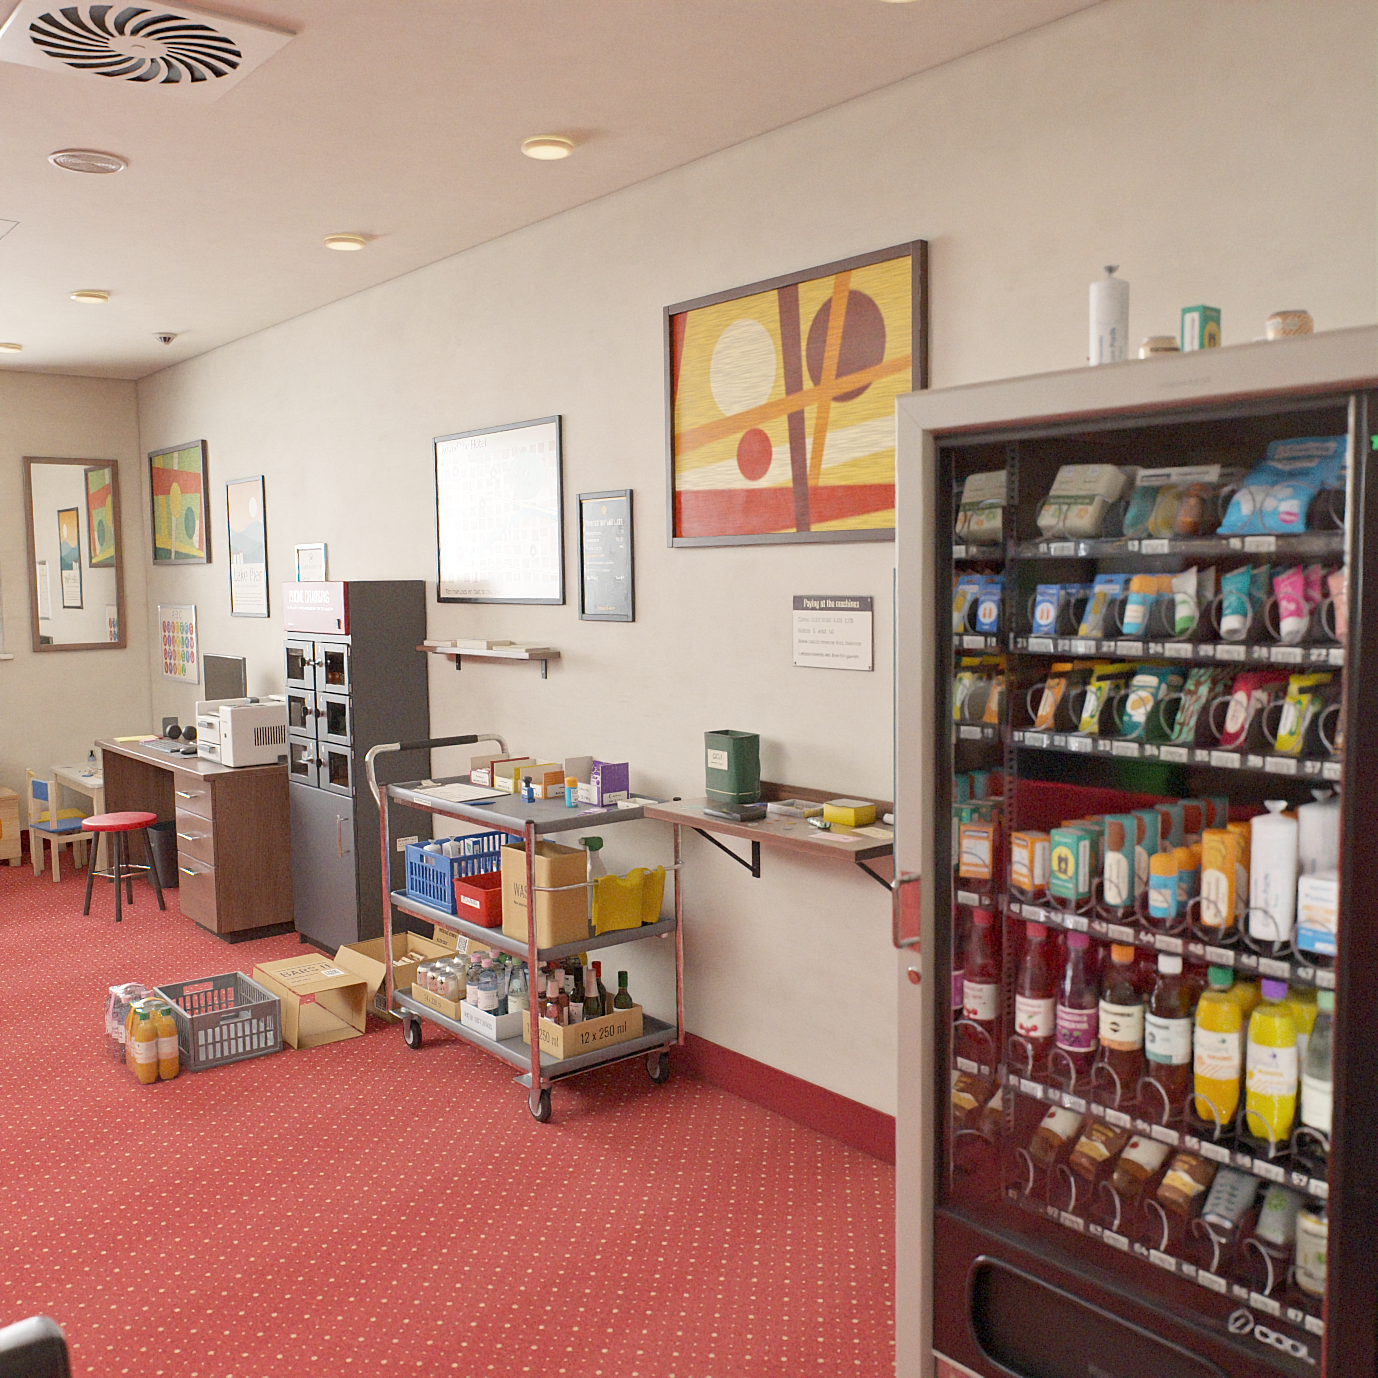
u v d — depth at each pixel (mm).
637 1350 2652
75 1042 4467
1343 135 2421
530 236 4513
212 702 5986
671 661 4063
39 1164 3534
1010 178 2991
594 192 4130
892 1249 3032
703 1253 3028
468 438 4905
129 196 4088
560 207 4294
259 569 6554
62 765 7612
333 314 5737
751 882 3840
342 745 5382
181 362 7249
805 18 2844
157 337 6374
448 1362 2620
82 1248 3085
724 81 3206
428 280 5075
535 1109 3755
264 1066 4226
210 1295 2876
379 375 5440
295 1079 4113
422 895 4285
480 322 4800
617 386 4185
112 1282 2934
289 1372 2593
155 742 6467
